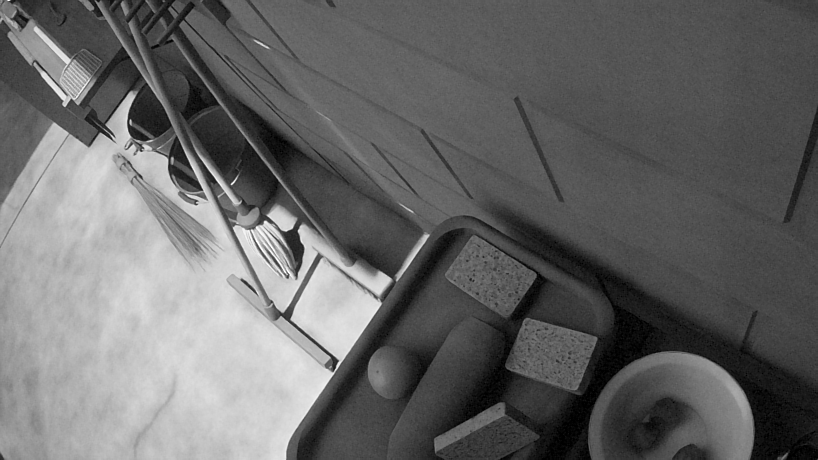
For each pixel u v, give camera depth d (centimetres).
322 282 186.7
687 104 39.5
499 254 90.4
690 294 75.8
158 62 246.6
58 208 228.1
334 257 176.4
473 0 44.7
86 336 198.9
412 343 90.0
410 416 80.1
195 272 198.7
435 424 79.0
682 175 49.9
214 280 195.7
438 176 104.9
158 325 193.7
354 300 182.0
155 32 182.9
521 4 41.2
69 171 234.9
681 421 82.8
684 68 36.3
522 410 82.7
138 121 207.1
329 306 182.9
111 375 189.9
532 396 83.2
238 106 208.8
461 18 48.4
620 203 63.0
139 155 227.2
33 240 225.1
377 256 186.2
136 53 125.5
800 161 36.8
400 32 58.6
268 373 178.2
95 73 130.8
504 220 104.3
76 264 213.4
